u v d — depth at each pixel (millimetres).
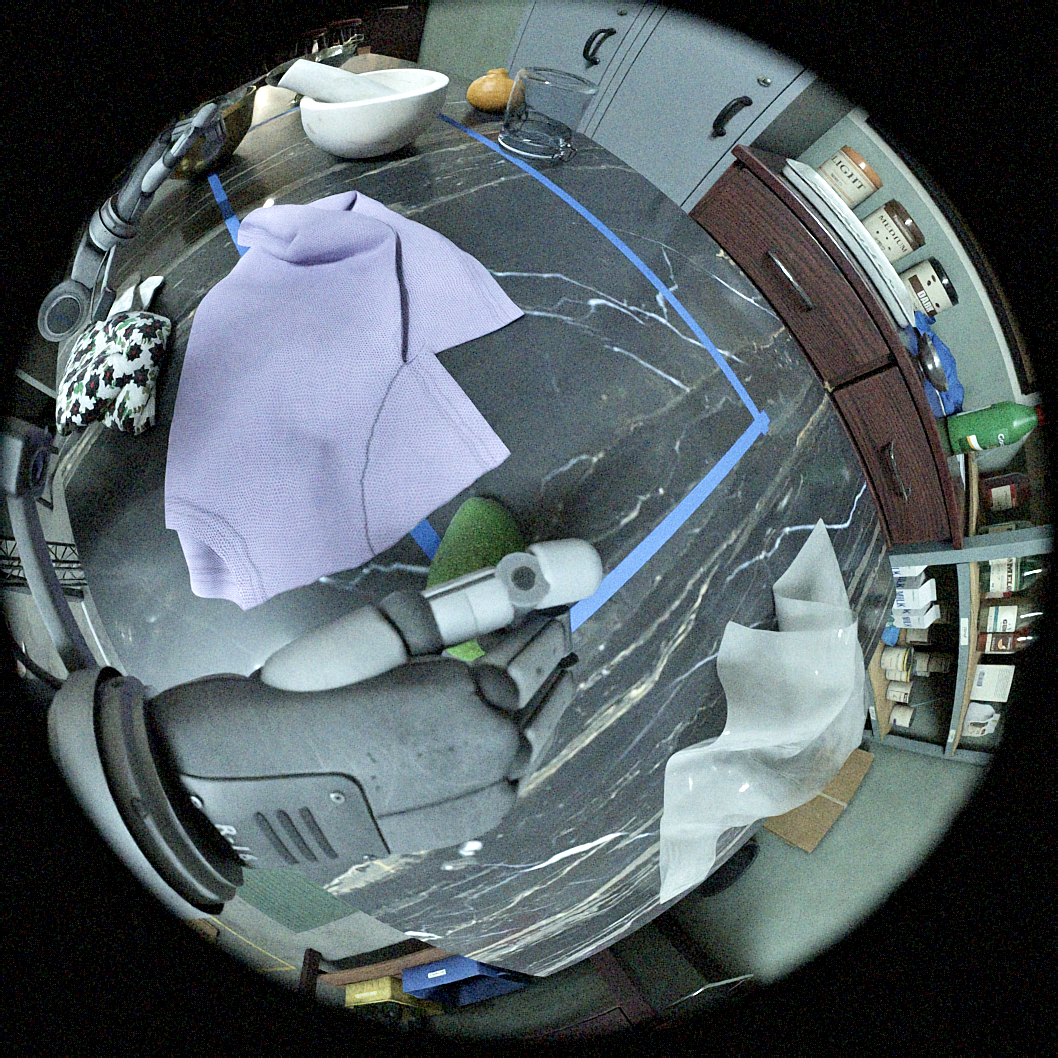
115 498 162
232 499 183
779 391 316
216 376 181
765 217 332
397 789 55
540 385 250
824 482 321
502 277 254
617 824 228
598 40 214
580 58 273
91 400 126
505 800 70
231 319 181
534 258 263
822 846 601
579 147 308
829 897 368
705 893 707
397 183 244
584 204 288
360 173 236
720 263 325
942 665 609
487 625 87
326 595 204
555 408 251
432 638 79
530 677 82
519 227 265
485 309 245
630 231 296
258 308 186
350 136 181
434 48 512
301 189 220
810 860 586
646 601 251
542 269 263
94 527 151
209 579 173
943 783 335
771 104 178
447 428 230
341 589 207
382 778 54
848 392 421
